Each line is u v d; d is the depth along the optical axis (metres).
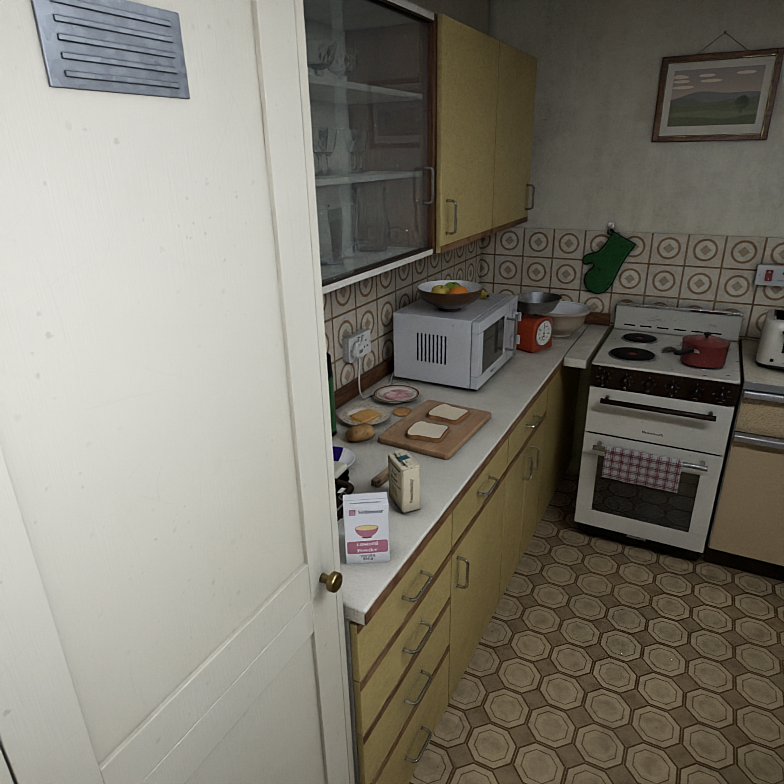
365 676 1.245
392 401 2.056
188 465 0.727
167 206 0.638
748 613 2.339
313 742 1.142
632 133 2.631
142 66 0.578
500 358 2.347
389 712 1.405
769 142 2.418
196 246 0.683
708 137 2.490
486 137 2.078
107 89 0.552
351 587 1.203
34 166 0.508
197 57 0.642
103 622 0.651
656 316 2.803
